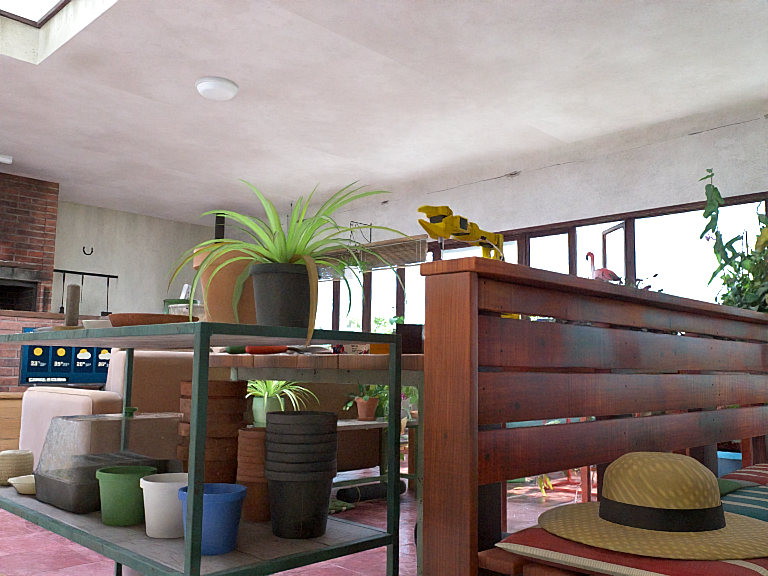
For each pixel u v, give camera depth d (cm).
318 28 405.0
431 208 142.3
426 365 113.7
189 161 674.8
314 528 110.4
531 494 401.2
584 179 604.2
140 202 849.9
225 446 130.3
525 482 443.4
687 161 542.9
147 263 917.9
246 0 375.1
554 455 129.2
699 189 534.5
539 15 386.4
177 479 117.6
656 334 163.4
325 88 492.4
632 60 440.8
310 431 110.0
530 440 124.0
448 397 109.9
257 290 112.4
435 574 108.6
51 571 240.2
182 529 109.9
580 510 113.9
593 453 139.2
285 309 110.5
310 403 372.9
